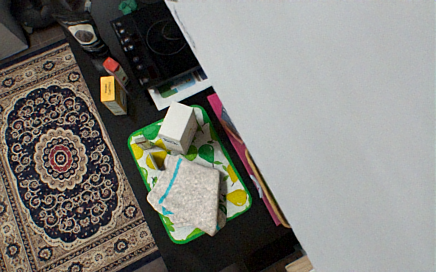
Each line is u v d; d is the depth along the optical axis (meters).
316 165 0.189
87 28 0.957
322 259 0.279
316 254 0.291
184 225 0.897
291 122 0.194
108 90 0.885
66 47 2.075
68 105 1.959
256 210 0.921
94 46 1.023
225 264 0.878
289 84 0.171
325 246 0.251
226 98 0.343
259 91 0.225
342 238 0.205
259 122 0.263
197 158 0.958
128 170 0.951
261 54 0.188
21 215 1.768
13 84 1.995
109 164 1.857
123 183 1.826
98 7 1.114
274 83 0.190
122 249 1.723
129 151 0.967
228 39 0.235
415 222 0.120
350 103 0.124
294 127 0.194
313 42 0.129
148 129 0.982
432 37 0.077
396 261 0.150
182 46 0.995
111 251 1.720
